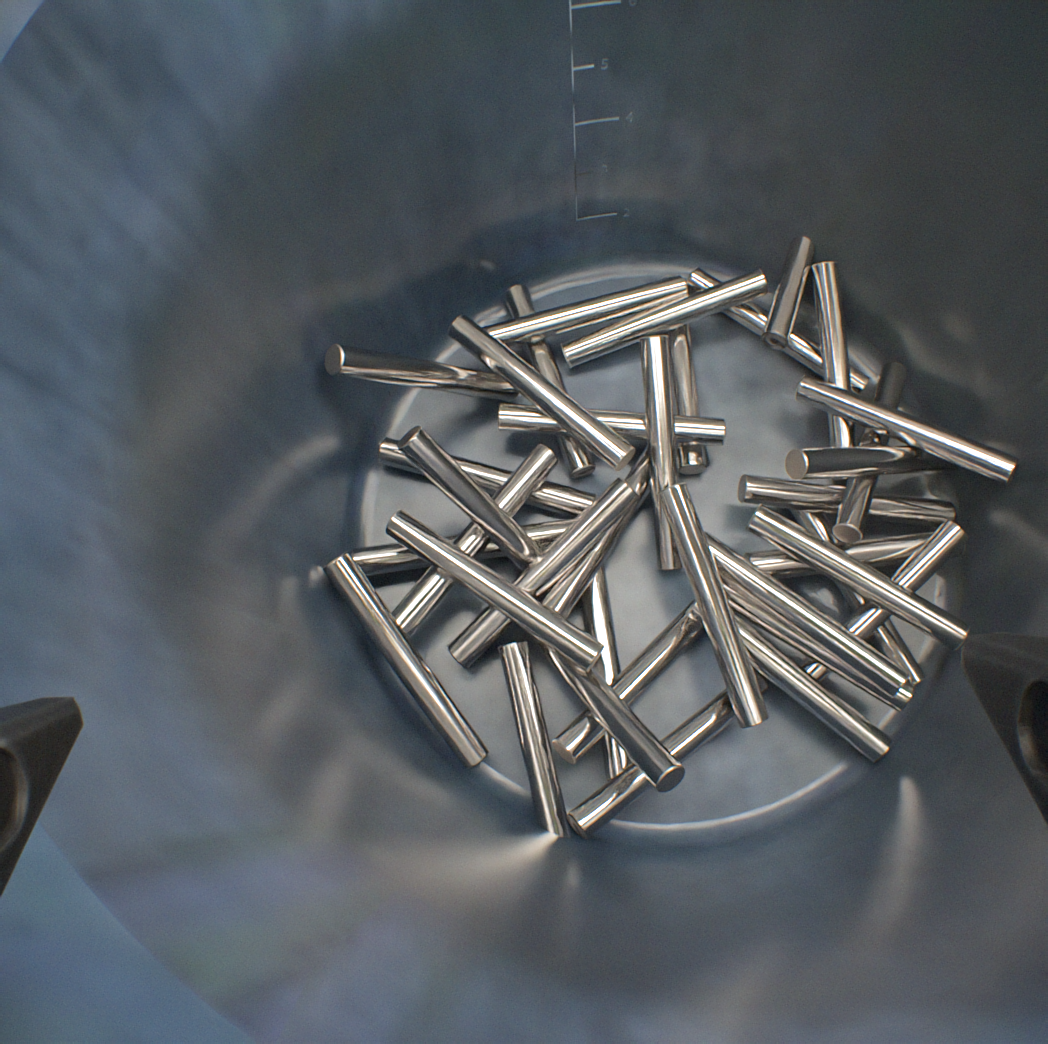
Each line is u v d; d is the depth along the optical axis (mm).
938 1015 129
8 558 130
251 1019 94
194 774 142
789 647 296
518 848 233
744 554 289
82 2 152
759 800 281
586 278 343
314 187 240
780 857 241
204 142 197
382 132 247
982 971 138
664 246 336
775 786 282
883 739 268
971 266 265
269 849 141
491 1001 130
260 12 192
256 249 229
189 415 210
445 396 330
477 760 275
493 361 302
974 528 293
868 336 323
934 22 220
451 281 317
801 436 320
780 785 282
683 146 291
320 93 221
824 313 304
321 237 253
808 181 288
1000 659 61
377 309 294
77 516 155
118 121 171
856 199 283
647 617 302
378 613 271
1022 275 249
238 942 109
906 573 278
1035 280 245
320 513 286
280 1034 95
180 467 202
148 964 92
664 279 320
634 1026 133
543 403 296
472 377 304
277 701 199
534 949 160
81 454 163
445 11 227
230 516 223
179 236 199
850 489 284
